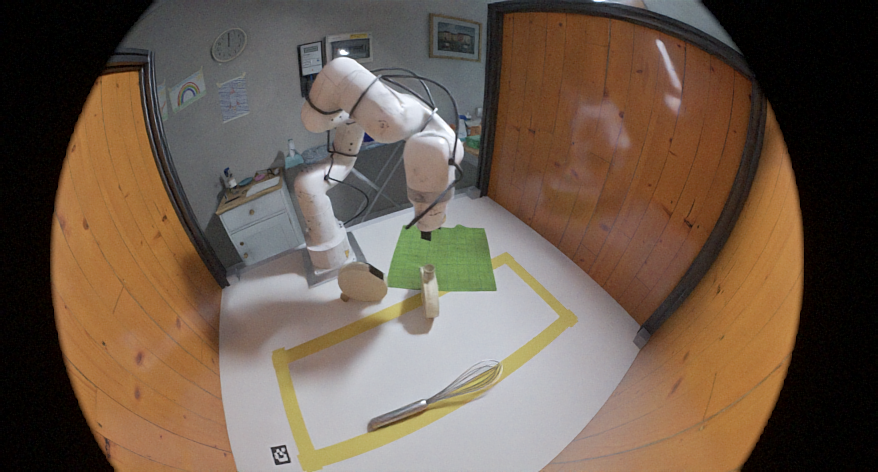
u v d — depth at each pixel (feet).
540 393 1.359
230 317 1.728
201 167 3.512
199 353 1.150
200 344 1.213
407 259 2.306
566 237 2.279
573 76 1.401
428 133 1.067
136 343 0.504
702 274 0.900
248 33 2.240
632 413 0.696
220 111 3.075
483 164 2.851
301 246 2.474
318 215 1.831
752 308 0.196
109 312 0.337
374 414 1.292
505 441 1.143
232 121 3.408
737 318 0.281
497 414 1.284
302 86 3.819
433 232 2.608
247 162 4.215
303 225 6.087
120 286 0.474
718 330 0.396
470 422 1.257
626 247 1.648
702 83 0.407
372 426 1.231
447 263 2.268
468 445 1.145
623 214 1.584
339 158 1.815
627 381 1.155
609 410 1.008
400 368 1.539
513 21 1.495
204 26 1.368
